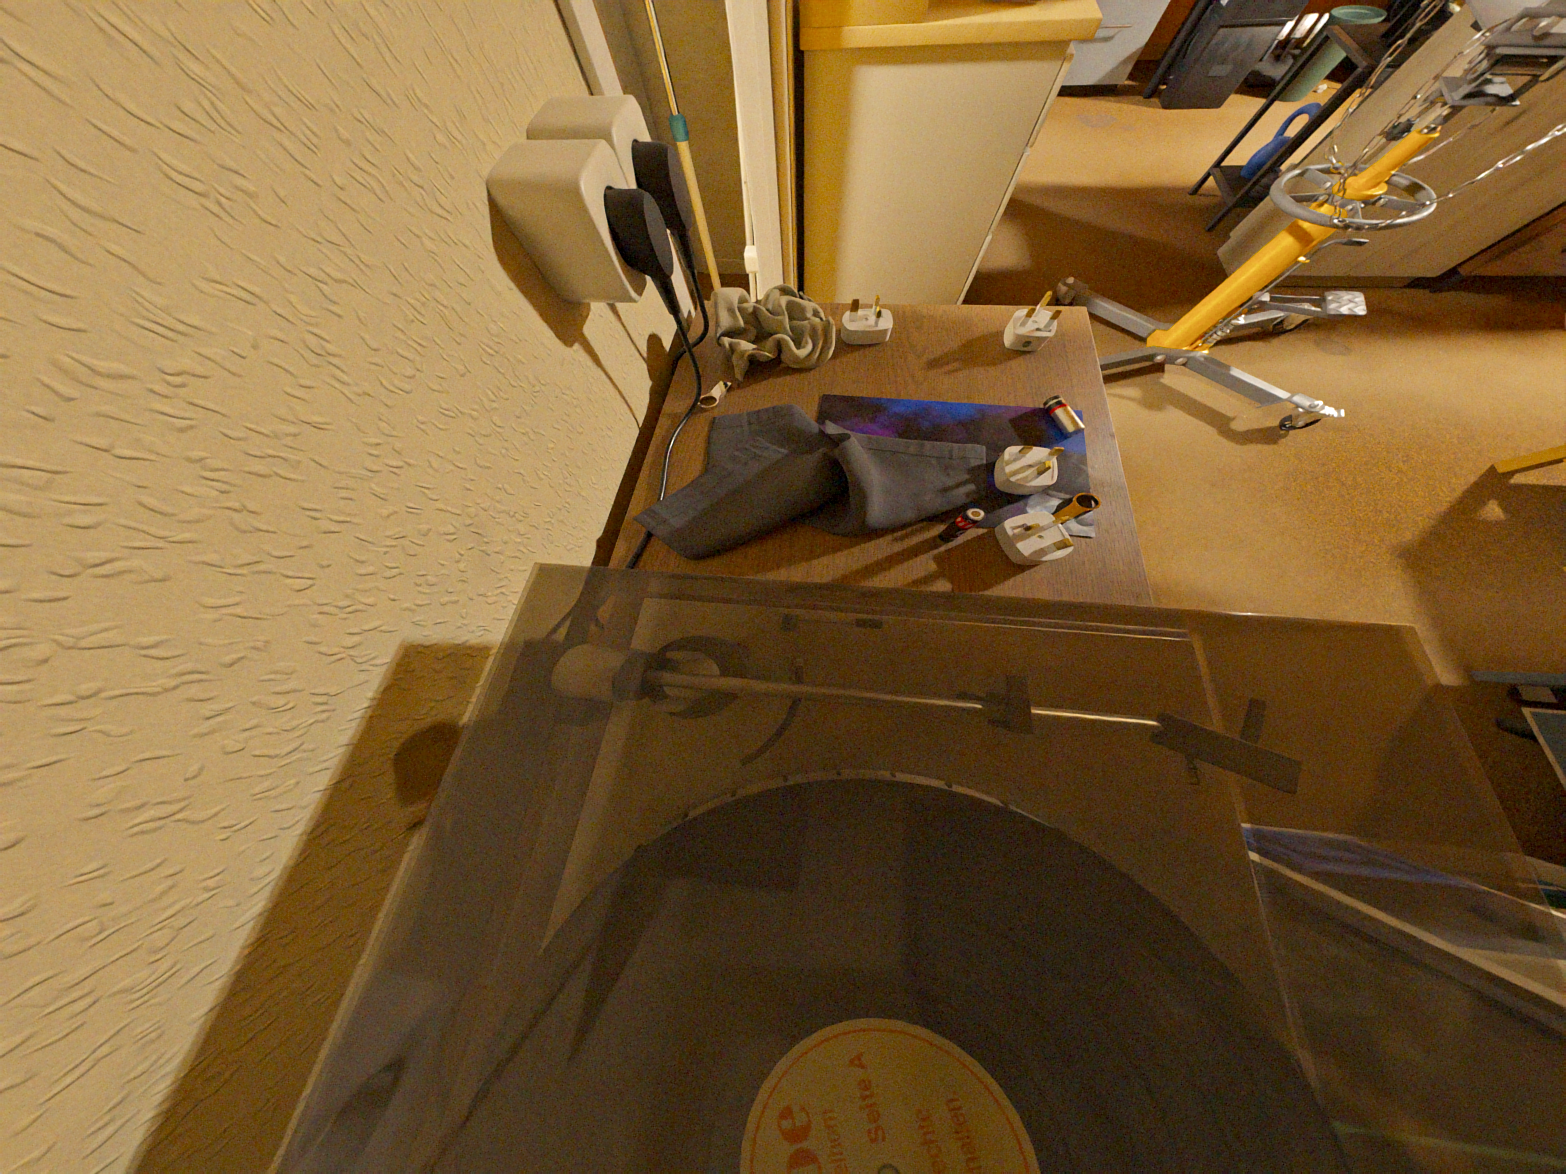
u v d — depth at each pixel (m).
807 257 1.124
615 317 0.283
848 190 0.952
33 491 0.082
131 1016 0.104
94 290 0.086
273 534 0.119
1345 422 1.193
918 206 0.973
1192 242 1.557
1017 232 1.634
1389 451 1.146
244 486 0.112
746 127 0.817
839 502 0.285
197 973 0.115
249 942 0.126
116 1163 0.104
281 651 0.125
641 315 0.319
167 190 0.094
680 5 0.944
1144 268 1.510
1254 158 1.492
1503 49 0.573
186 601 0.104
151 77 0.090
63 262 0.083
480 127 0.167
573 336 0.241
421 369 0.156
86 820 0.093
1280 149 1.331
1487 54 0.640
